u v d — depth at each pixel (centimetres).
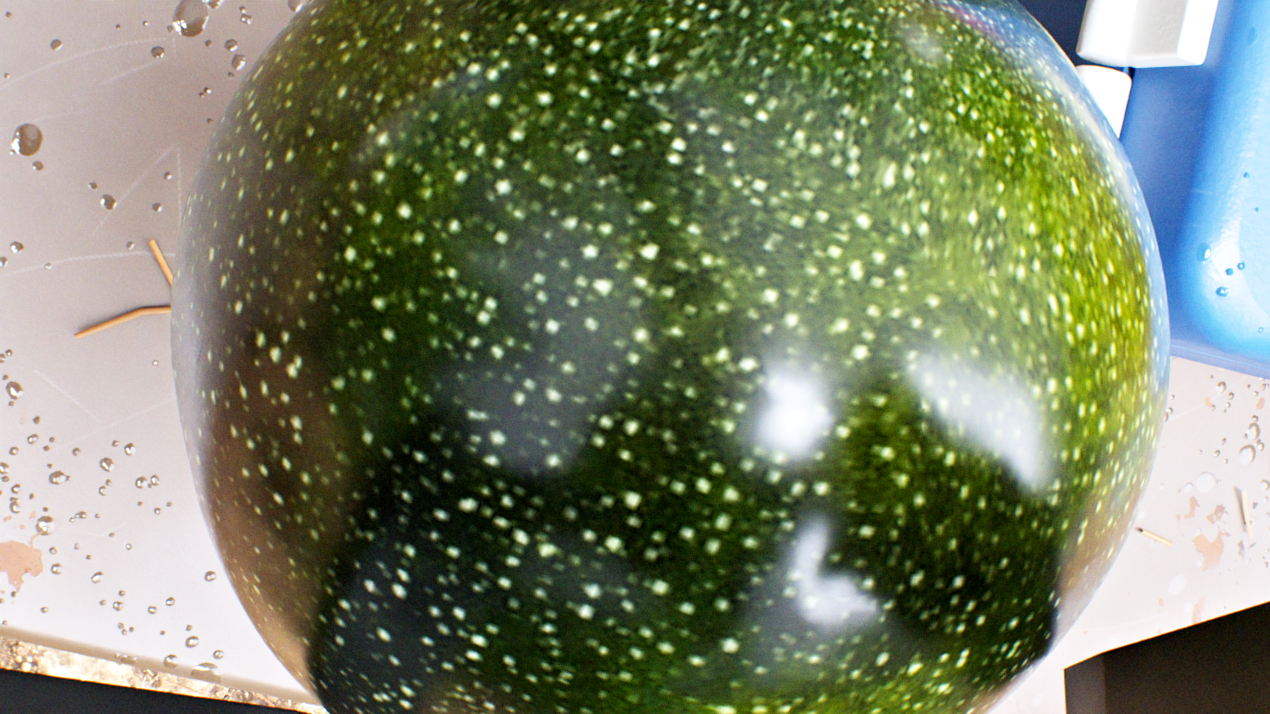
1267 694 9.9
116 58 25.2
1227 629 10.4
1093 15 24.5
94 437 25.9
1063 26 26.8
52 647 26.2
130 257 25.7
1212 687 10.7
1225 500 35.3
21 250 25.0
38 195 25.0
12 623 25.8
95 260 25.5
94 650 26.4
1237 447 35.2
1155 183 23.9
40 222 25.1
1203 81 23.3
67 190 25.2
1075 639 34.3
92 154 25.2
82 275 25.4
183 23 25.5
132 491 26.2
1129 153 24.6
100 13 25.0
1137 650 12.0
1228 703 10.5
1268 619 9.9
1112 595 34.5
